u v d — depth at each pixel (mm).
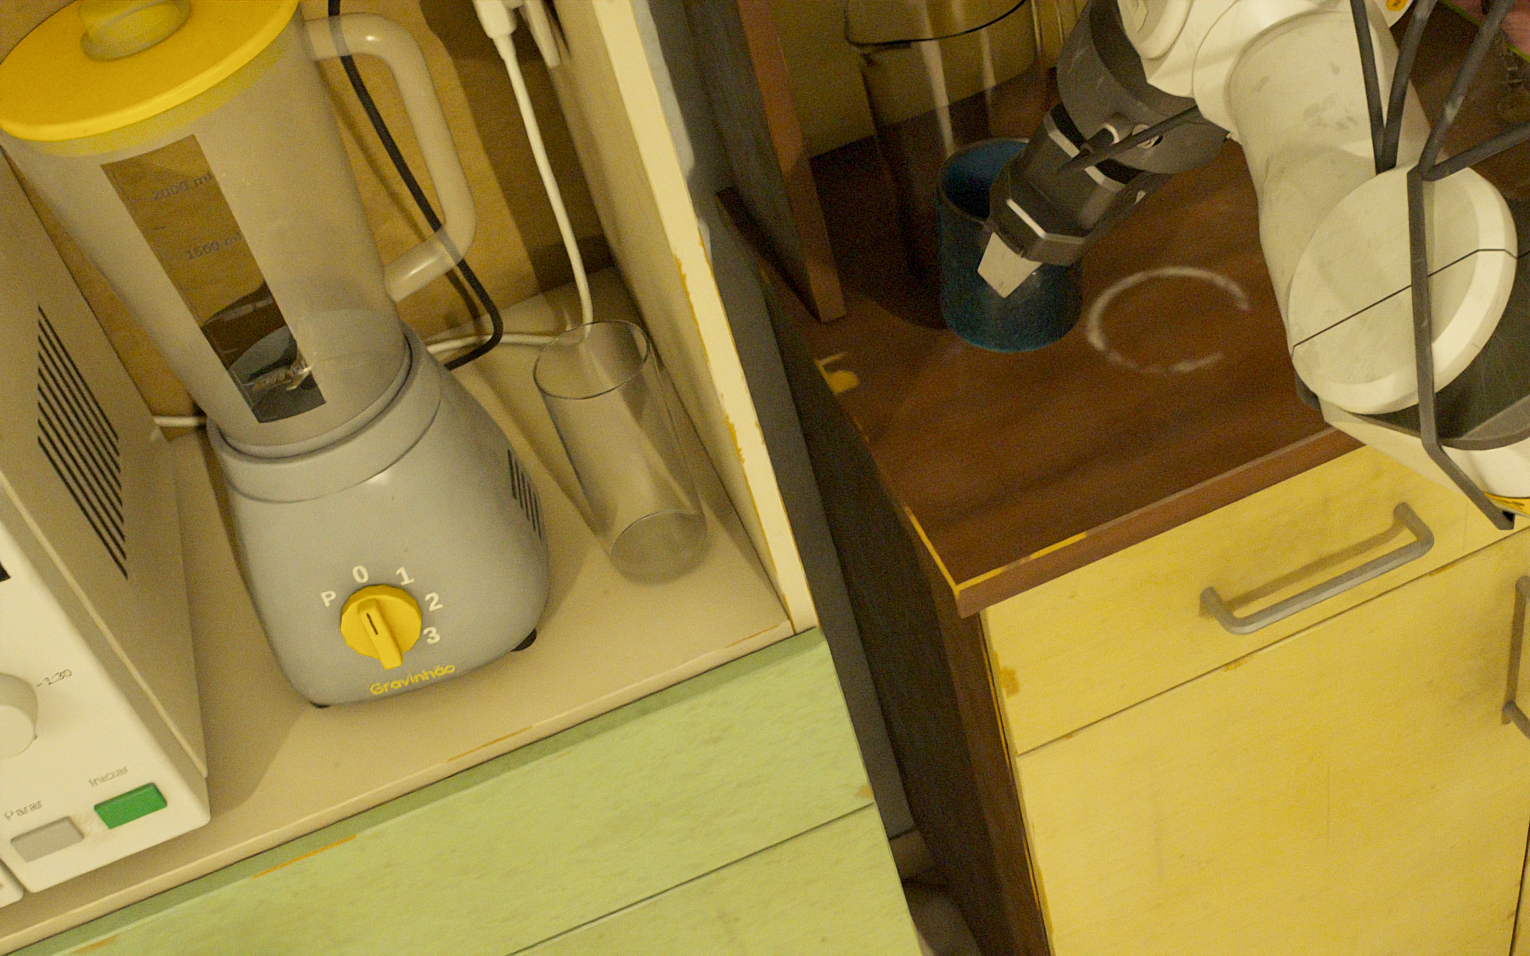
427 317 1227
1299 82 609
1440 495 1029
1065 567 943
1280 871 1221
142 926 924
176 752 913
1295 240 578
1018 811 1103
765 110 1002
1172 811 1129
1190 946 1241
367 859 949
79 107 755
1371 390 491
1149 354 1023
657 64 1186
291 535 923
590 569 1033
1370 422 509
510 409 1158
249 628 1059
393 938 995
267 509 920
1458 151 1100
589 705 959
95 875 941
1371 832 1232
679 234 800
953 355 1060
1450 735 1191
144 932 928
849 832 1072
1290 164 592
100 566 906
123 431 1065
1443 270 482
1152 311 1050
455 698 981
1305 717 1117
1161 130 713
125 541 973
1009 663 987
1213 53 646
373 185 1154
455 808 948
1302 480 978
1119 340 1038
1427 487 1020
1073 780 1073
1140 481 952
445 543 940
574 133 1129
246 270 1159
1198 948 1246
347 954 990
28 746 828
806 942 1126
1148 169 799
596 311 1216
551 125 1171
